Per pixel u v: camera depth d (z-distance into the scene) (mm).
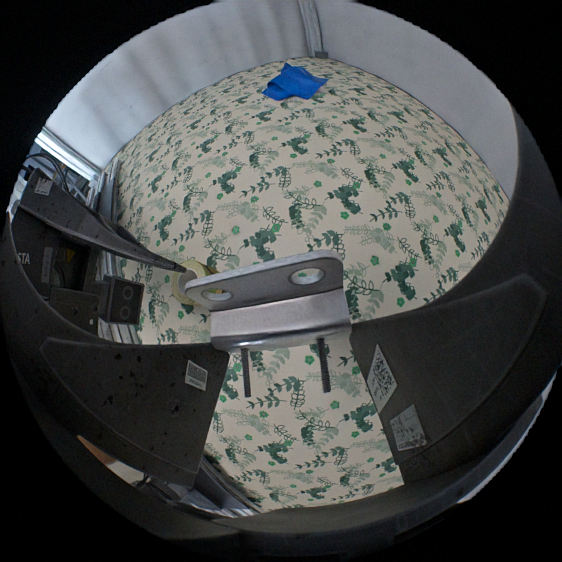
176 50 163
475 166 216
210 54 250
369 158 249
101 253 300
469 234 206
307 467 188
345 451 187
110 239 64
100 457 628
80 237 52
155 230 284
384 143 250
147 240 284
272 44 282
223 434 214
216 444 212
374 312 216
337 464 183
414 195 229
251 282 69
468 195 213
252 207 260
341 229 237
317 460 189
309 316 78
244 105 316
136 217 301
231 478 195
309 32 219
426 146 239
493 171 195
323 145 263
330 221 241
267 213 255
